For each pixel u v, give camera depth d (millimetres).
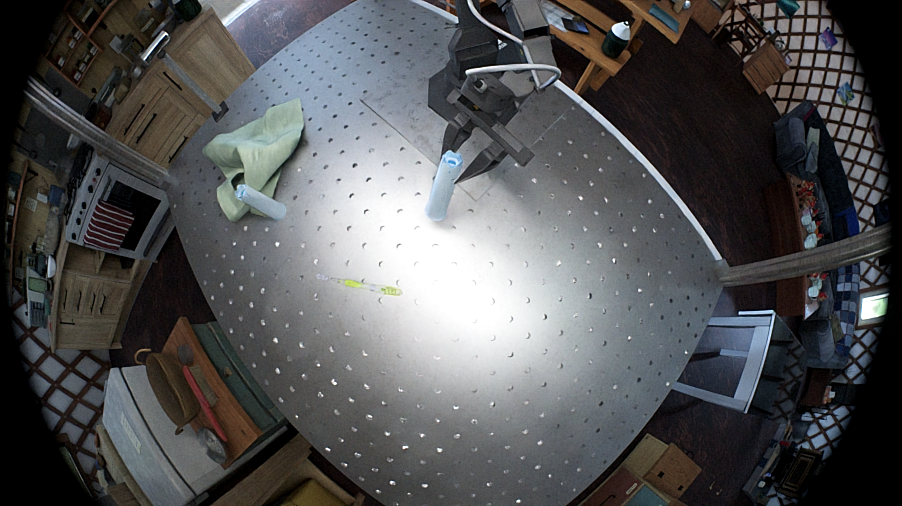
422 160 587
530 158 363
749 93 1759
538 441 463
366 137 601
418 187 574
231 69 1060
